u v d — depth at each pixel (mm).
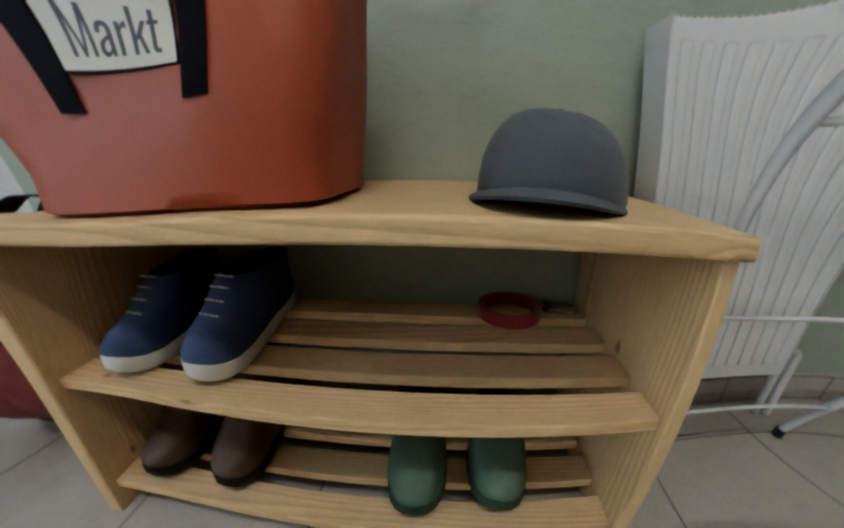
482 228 247
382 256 625
